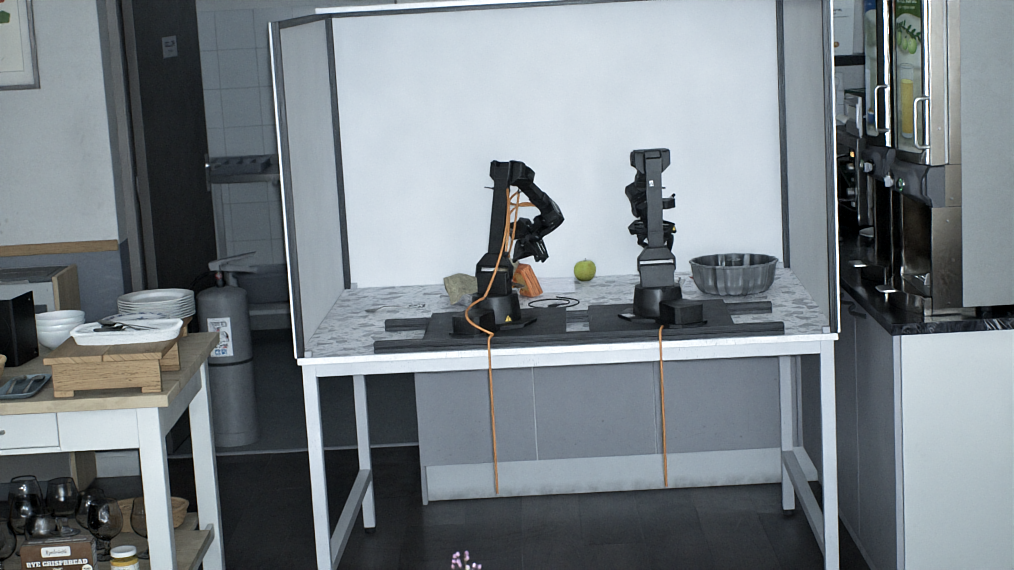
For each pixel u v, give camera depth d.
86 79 6.441
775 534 5.594
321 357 4.714
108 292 6.579
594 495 6.113
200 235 7.531
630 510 5.923
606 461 6.124
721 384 6.014
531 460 6.065
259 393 7.917
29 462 6.385
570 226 5.678
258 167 8.790
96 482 6.628
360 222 5.699
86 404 4.514
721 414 6.032
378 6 5.362
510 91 5.608
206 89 9.151
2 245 6.551
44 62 6.431
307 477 6.535
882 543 4.706
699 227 5.664
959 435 4.461
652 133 5.616
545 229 5.158
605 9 5.552
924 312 4.448
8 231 6.541
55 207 6.525
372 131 5.646
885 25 4.808
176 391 4.623
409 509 6.074
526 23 5.568
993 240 4.416
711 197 5.645
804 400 5.951
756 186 5.634
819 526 4.959
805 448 5.987
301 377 8.189
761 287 5.203
